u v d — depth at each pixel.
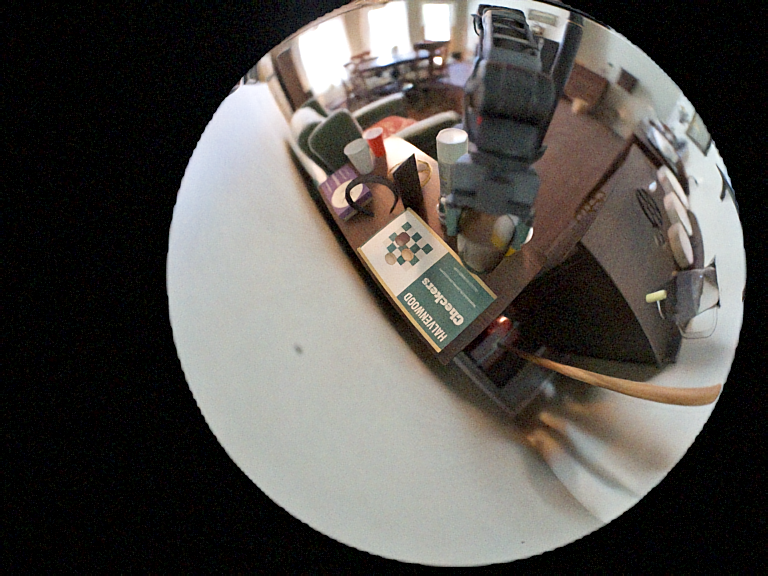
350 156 0.426
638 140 0.495
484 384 0.808
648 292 0.297
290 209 0.254
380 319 0.368
